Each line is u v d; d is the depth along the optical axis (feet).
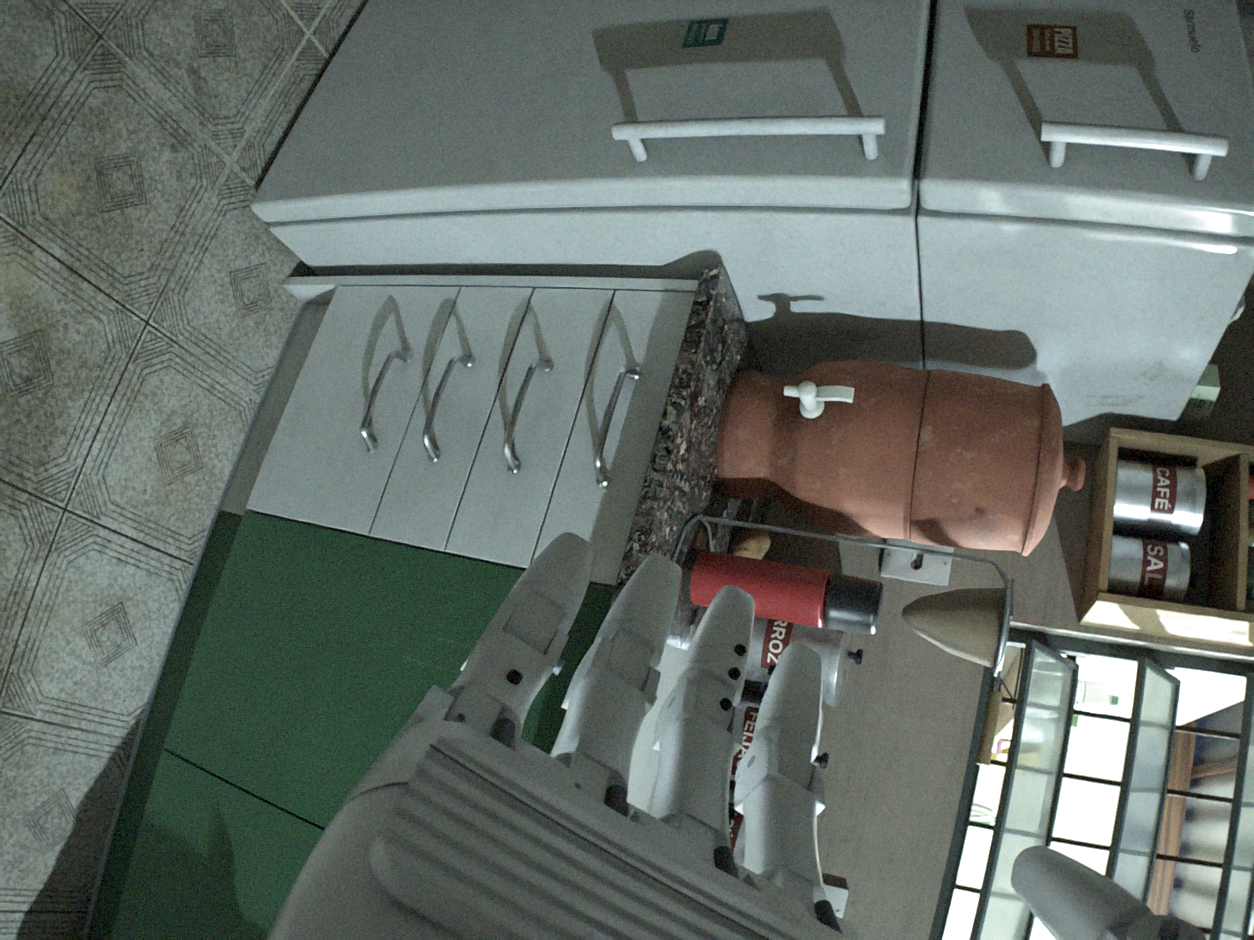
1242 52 2.648
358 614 3.759
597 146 3.564
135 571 4.178
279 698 3.739
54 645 3.732
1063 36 2.953
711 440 3.791
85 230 3.615
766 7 3.574
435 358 4.190
